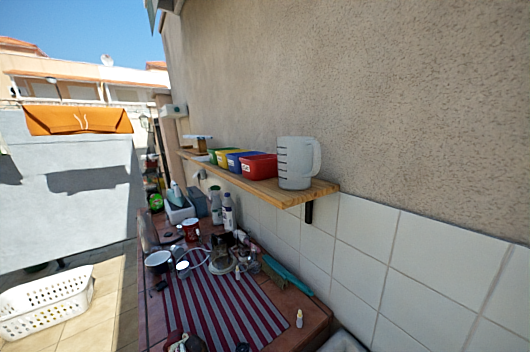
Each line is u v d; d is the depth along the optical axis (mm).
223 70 956
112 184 1880
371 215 446
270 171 576
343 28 420
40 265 2059
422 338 407
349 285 546
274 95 664
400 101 359
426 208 359
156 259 837
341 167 497
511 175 268
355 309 546
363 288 508
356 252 503
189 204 1283
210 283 748
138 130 6567
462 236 319
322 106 507
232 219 1082
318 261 637
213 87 1110
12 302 1510
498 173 277
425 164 347
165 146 2524
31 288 1577
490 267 298
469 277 322
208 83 1163
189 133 1855
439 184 336
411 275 399
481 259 305
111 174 1855
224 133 1113
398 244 408
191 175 2204
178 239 1043
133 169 1949
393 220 407
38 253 1690
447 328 364
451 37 288
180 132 2227
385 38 359
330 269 597
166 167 3291
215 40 962
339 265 562
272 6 585
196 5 1072
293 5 519
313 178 572
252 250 766
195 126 1618
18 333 1371
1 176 1465
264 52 661
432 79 316
